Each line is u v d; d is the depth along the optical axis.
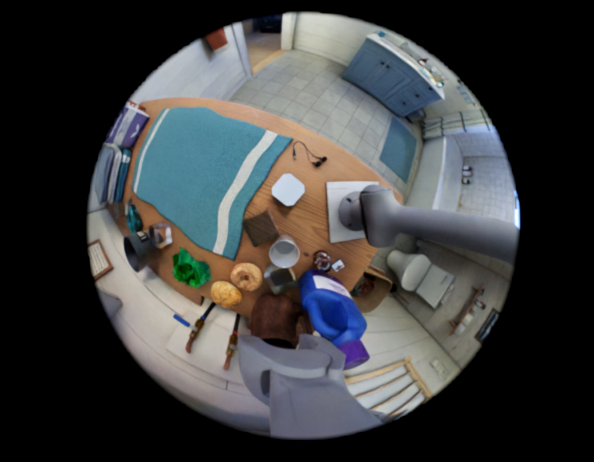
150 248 0.245
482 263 0.467
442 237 0.113
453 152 0.987
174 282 0.339
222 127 0.262
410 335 0.698
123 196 0.220
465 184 0.911
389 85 0.682
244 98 0.918
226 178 0.297
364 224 0.288
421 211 0.149
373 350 0.499
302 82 0.936
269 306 0.293
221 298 0.315
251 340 0.112
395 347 0.536
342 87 0.985
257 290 0.376
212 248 0.327
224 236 0.327
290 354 0.088
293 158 0.312
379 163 1.231
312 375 0.061
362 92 1.012
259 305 0.300
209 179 0.291
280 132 0.293
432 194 0.975
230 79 0.651
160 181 0.259
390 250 1.470
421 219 0.145
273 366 0.069
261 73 0.836
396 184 1.302
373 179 0.345
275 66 0.821
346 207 0.324
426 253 1.398
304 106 1.023
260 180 0.308
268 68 0.821
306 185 0.330
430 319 0.856
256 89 0.904
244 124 0.269
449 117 0.590
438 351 0.409
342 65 0.871
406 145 1.205
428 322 0.856
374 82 0.752
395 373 0.291
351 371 0.338
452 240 0.099
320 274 0.352
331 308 0.265
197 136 0.255
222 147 0.277
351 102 1.045
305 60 0.822
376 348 0.519
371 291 0.969
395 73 0.474
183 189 0.282
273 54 0.731
